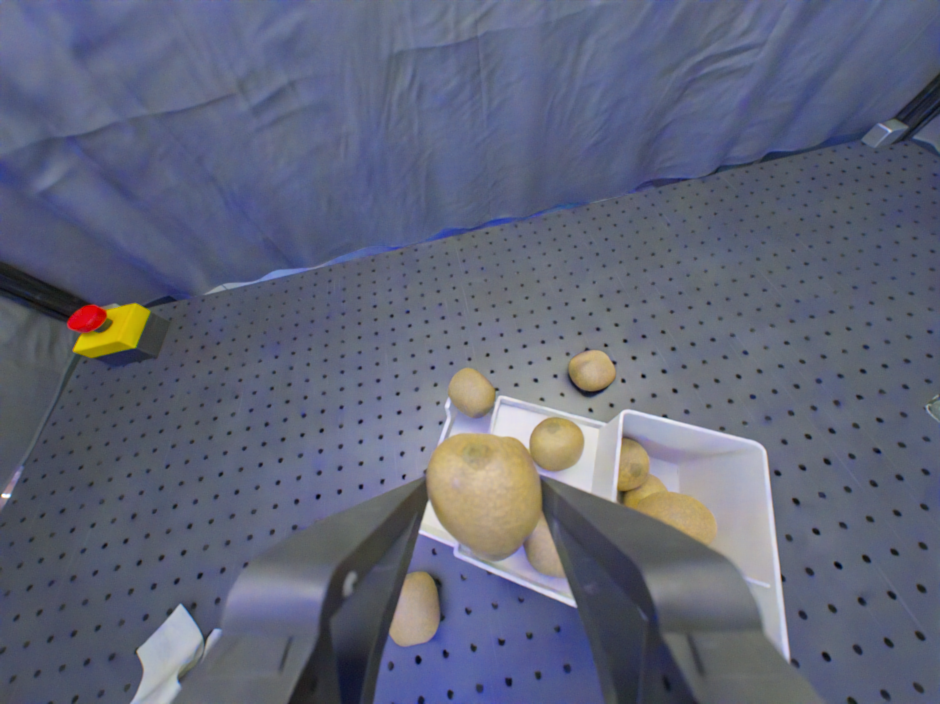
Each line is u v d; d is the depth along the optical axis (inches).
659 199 19.32
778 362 13.50
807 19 13.97
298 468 13.78
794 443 11.92
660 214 18.79
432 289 17.97
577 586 3.55
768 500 7.43
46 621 12.04
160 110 12.17
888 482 10.97
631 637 3.06
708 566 2.30
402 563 3.88
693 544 2.58
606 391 13.80
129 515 13.67
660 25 12.72
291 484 13.48
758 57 14.53
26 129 11.97
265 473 13.86
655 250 17.38
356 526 3.13
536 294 16.89
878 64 16.19
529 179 17.65
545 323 15.91
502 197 18.92
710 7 12.95
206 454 14.65
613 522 3.09
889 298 14.45
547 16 11.84
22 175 12.78
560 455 9.16
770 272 15.88
